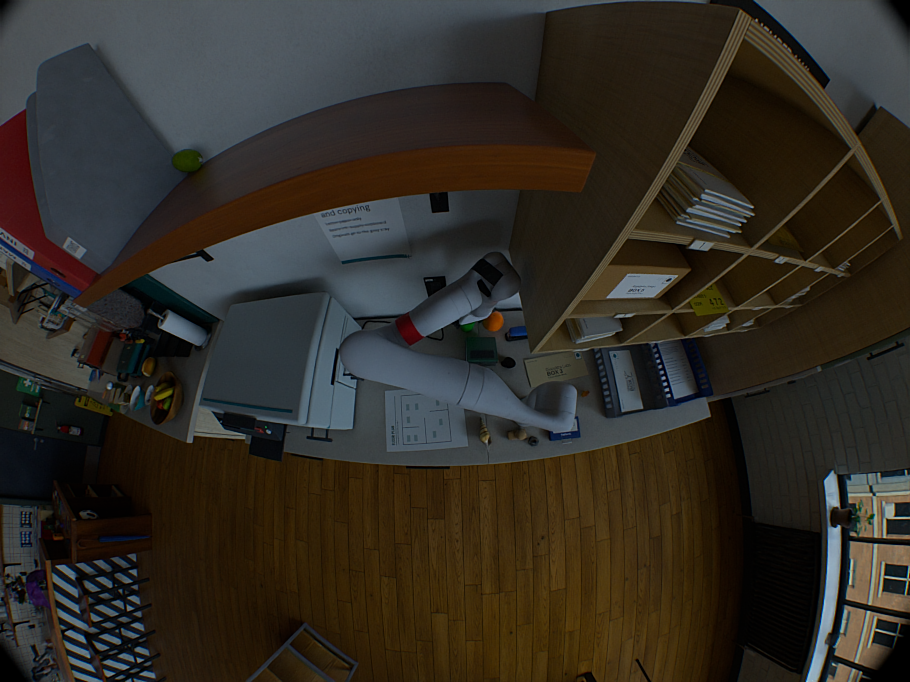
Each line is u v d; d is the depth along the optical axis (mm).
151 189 197
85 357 556
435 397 401
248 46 139
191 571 815
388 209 467
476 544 1080
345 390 698
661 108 83
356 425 728
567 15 116
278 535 1093
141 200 184
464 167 130
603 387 703
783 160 77
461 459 662
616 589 800
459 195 445
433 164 127
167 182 224
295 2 110
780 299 259
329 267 633
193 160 224
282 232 486
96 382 763
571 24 119
